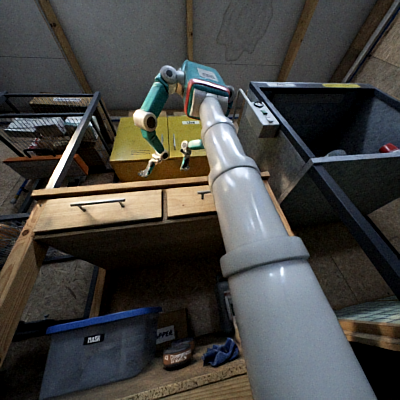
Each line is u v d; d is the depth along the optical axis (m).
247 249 0.242
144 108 0.693
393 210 1.401
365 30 1.731
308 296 0.205
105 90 1.840
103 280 0.864
